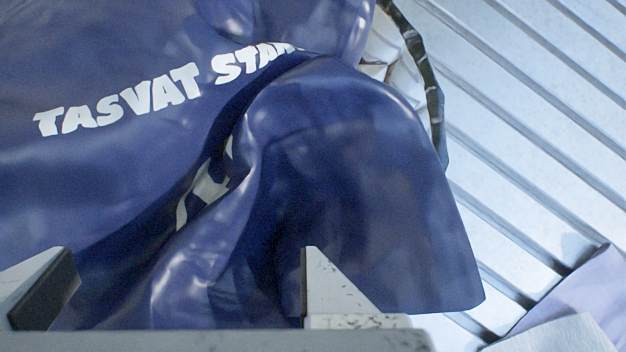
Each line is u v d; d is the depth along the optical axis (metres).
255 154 0.175
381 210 0.180
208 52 0.150
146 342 0.068
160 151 0.158
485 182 0.293
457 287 0.166
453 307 0.166
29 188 0.148
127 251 0.184
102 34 0.153
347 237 0.187
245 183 0.171
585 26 0.329
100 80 0.157
